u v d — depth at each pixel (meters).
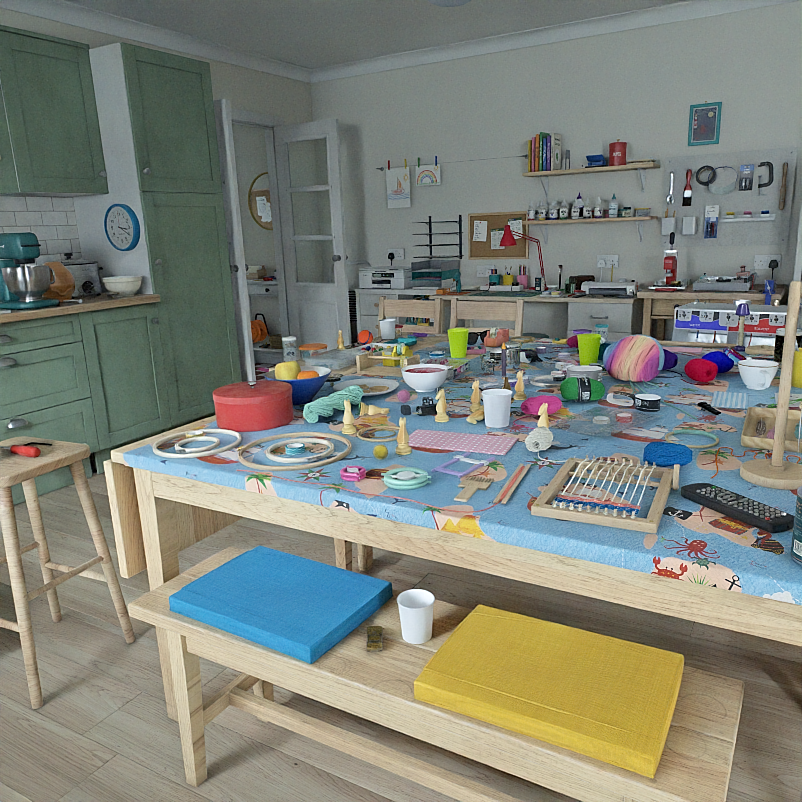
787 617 0.998
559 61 4.708
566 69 4.698
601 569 1.124
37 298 3.342
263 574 1.589
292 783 1.614
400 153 5.452
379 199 5.641
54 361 3.396
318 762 1.673
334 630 1.348
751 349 2.418
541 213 4.826
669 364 2.190
